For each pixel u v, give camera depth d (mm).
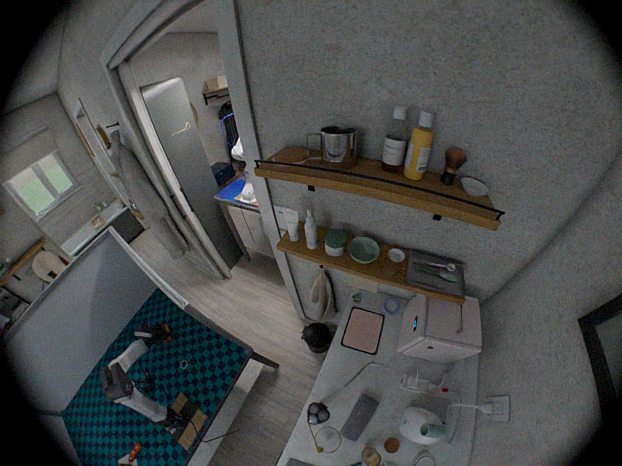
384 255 572
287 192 627
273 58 342
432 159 374
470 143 312
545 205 293
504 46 169
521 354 314
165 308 934
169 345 774
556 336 232
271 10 261
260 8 261
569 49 109
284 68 353
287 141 493
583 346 158
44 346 334
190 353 762
